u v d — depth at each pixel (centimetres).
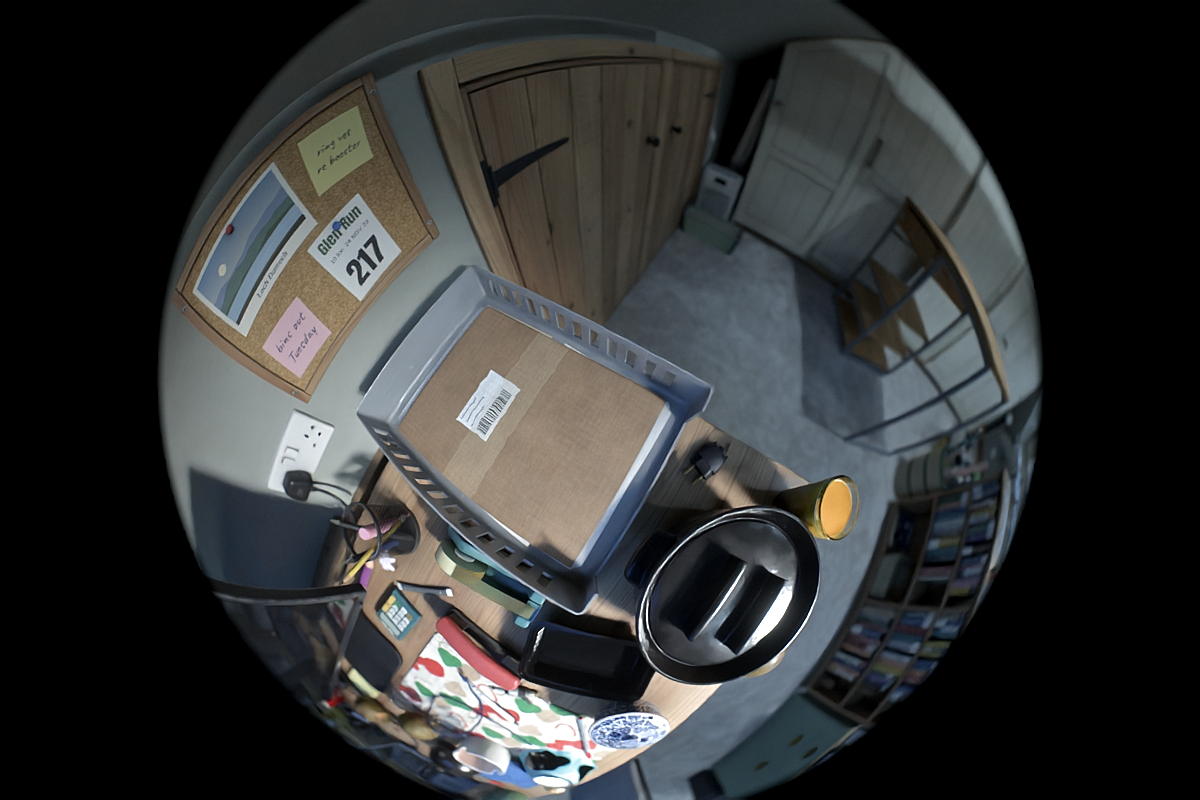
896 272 99.7
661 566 20.5
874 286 121.6
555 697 20.9
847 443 105.1
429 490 24.3
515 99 26.3
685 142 92.0
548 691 21.4
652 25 26.6
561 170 46.6
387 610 23.9
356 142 13.0
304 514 23.3
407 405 31.9
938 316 84.1
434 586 28.0
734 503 33.3
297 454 21.0
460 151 25.4
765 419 112.3
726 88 91.6
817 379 119.7
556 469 28.5
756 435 109.6
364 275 24.3
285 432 19.0
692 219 148.2
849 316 129.7
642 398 31.6
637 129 58.0
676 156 93.0
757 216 145.6
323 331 21.7
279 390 17.6
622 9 17.6
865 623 48.9
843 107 48.4
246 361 11.2
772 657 14.6
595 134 46.8
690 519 27.6
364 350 30.1
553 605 28.2
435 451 29.0
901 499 84.8
